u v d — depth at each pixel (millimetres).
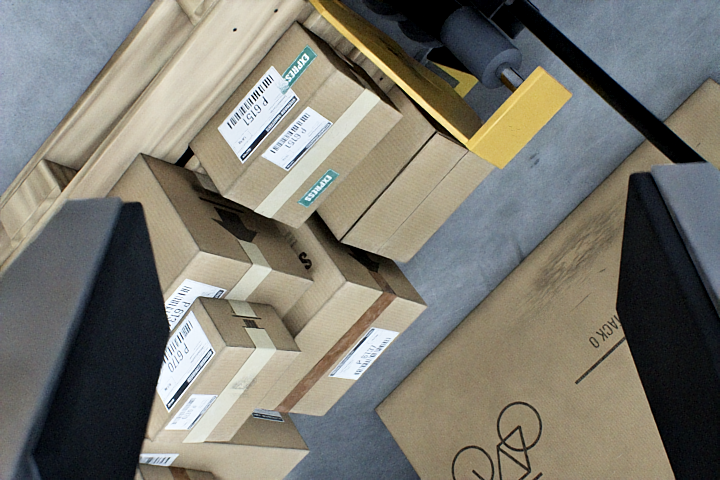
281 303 1866
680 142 1559
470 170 2065
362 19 1961
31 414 71
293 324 1984
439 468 3125
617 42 2566
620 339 2885
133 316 90
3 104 1753
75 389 75
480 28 1794
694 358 76
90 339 79
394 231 2078
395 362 3166
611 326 2909
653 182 92
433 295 2992
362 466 3586
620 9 2475
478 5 1789
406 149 1955
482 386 3102
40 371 75
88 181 1772
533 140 2683
